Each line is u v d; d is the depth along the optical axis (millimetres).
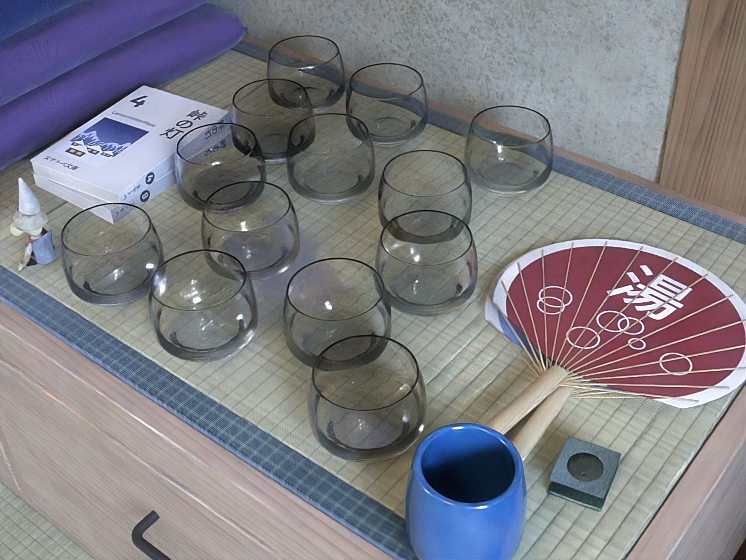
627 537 708
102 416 862
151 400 829
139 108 1122
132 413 818
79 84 1119
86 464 956
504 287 903
